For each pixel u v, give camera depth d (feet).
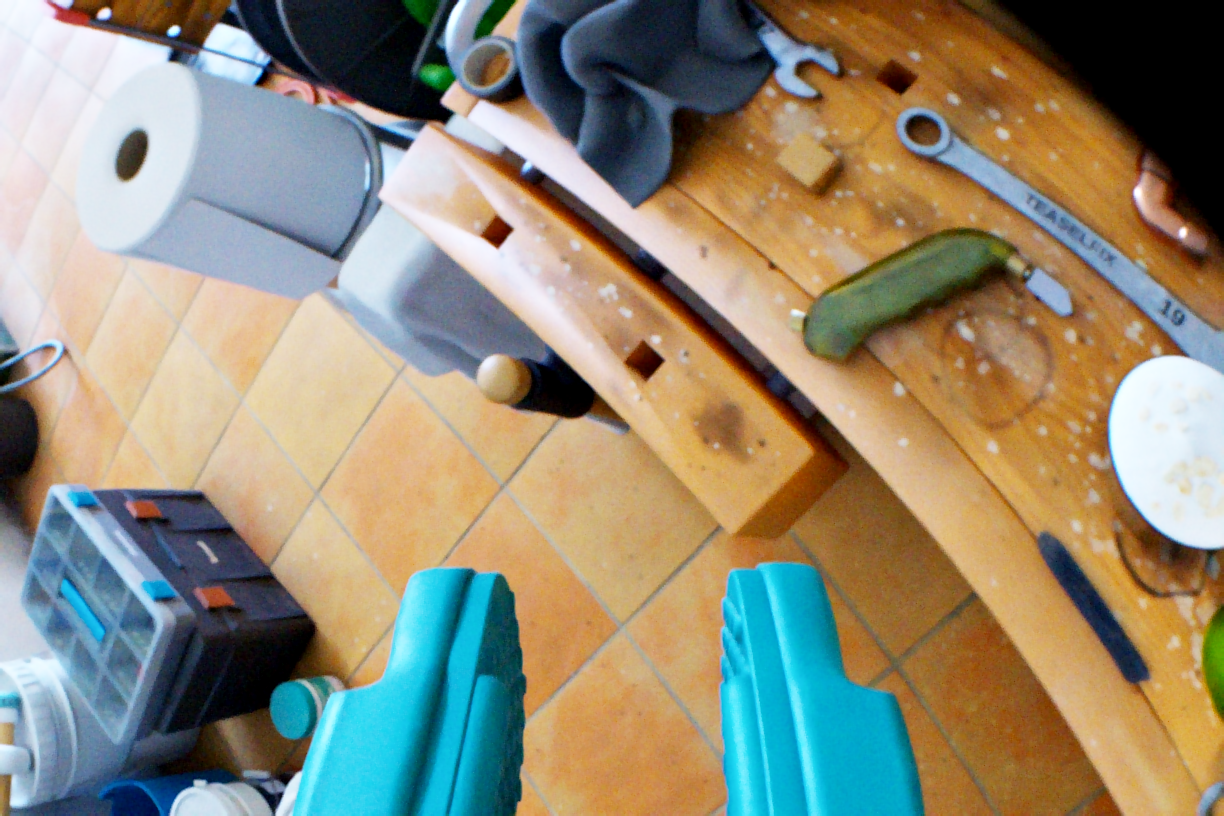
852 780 0.226
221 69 5.543
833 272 1.246
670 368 1.527
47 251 7.707
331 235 2.901
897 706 0.243
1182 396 0.653
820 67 1.086
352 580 6.032
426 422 5.301
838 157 1.148
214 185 2.456
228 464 6.598
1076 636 1.135
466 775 0.265
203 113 2.273
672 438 1.570
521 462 4.933
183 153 2.344
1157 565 0.996
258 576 6.381
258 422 6.285
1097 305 0.928
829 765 0.231
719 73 1.213
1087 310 0.945
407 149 2.917
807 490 1.540
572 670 5.061
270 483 6.344
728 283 1.390
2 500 8.998
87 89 6.756
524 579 5.128
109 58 6.434
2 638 8.030
